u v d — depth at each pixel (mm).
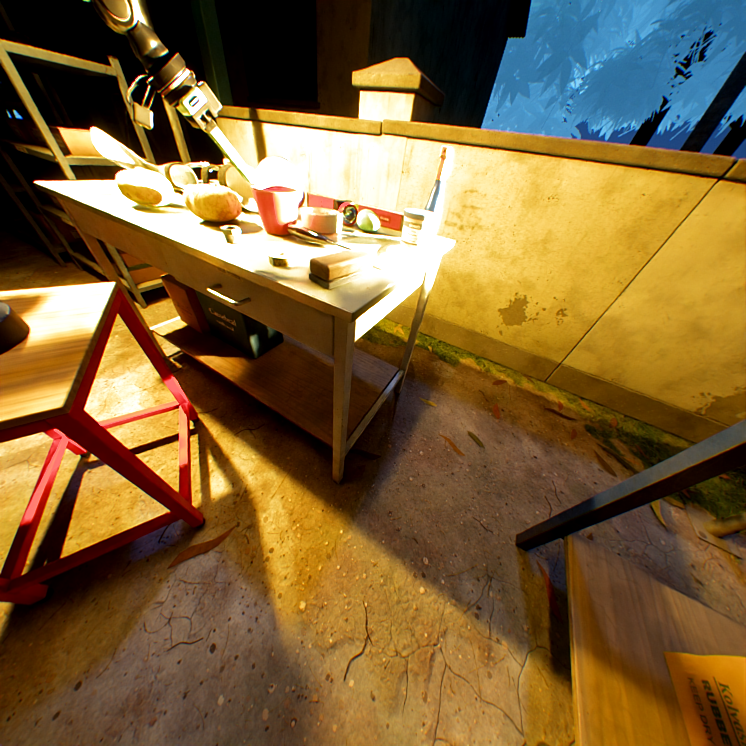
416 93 1075
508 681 584
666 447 1200
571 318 1223
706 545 872
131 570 651
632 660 488
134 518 737
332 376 1056
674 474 430
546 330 1310
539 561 778
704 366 1067
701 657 448
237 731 492
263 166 702
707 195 829
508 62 7959
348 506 834
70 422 363
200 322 1128
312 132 1371
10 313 419
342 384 523
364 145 1271
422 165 1193
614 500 522
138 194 616
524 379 1472
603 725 423
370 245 635
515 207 1102
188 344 1101
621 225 967
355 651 592
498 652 618
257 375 1009
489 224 1185
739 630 541
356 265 435
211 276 559
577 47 7260
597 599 556
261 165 704
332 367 1099
